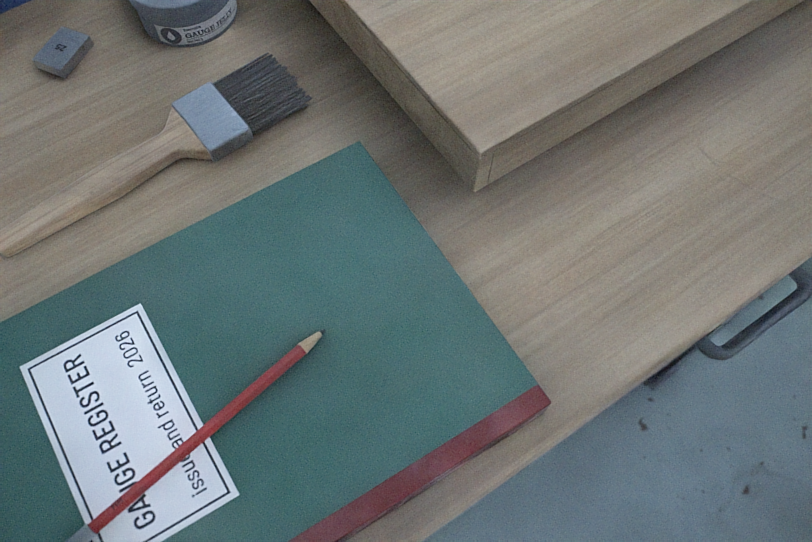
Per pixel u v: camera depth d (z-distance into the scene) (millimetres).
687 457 1233
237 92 476
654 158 466
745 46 510
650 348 409
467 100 392
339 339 386
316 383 376
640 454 1235
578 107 403
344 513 347
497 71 401
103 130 472
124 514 345
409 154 465
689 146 470
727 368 1304
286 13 519
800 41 513
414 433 365
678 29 417
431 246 411
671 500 1201
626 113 482
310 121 476
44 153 464
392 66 416
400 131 473
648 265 432
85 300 395
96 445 360
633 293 424
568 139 472
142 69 495
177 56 500
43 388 372
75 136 470
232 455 359
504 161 402
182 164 461
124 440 361
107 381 375
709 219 446
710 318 417
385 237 414
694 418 1263
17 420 365
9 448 359
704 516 1190
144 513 346
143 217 443
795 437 1249
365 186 429
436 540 1172
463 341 386
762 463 1229
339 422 367
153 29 494
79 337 385
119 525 343
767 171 463
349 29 443
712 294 424
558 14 421
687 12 423
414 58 405
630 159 465
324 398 372
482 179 404
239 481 353
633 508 1196
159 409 368
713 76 497
